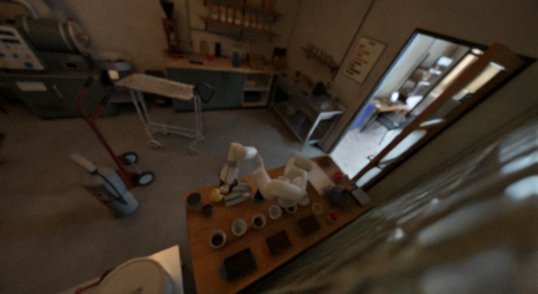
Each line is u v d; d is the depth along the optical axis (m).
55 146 1.942
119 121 2.462
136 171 1.961
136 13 2.237
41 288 1.164
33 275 1.198
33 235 1.350
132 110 2.613
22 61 1.729
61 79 1.948
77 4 1.970
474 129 1.493
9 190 1.528
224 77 2.823
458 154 1.608
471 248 0.136
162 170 2.053
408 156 1.967
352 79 2.426
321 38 2.783
